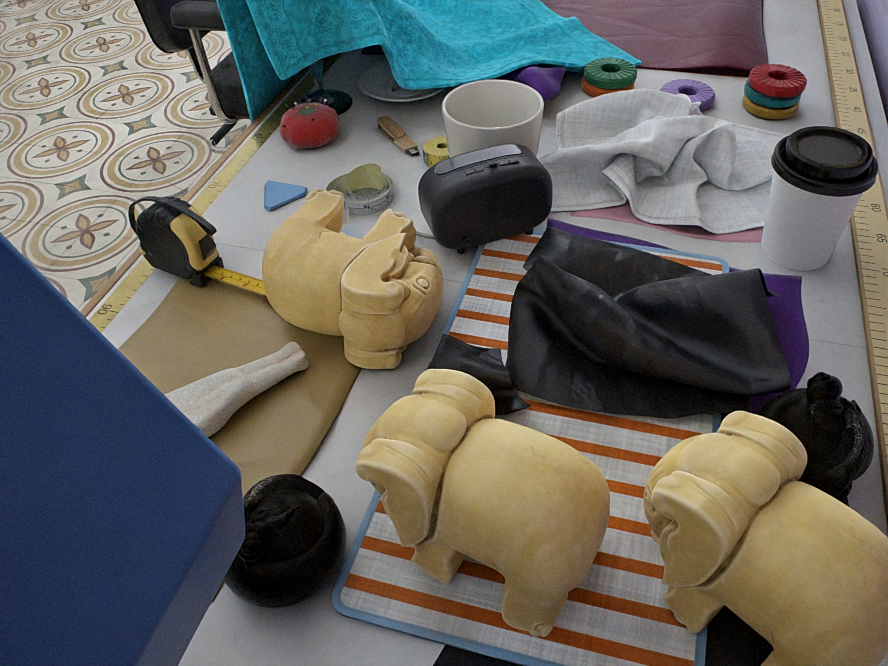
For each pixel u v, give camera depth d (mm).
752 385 532
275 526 441
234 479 176
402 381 590
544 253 655
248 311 655
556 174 774
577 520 390
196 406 549
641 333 531
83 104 2846
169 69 3019
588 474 406
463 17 1056
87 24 3423
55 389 144
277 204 761
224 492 173
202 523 166
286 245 581
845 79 892
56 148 2618
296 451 542
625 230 711
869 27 1055
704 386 532
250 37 840
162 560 156
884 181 750
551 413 555
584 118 818
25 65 3142
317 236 592
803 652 357
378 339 570
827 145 612
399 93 913
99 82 2975
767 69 843
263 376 573
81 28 3393
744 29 983
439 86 841
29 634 131
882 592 347
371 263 566
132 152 2566
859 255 661
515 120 786
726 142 732
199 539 165
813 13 1047
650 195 744
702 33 986
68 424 145
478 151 676
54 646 134
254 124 890
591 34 1004
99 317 660
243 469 535
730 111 860
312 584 445
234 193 788
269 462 538
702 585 405
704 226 693
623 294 628
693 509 369
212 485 170
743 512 370
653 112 815
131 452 155
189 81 2930
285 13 772
